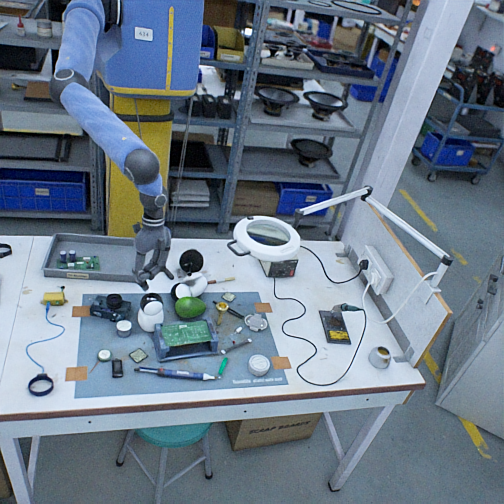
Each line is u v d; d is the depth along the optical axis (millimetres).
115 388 1249
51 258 1603
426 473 2090
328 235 3518
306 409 1431
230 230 3343
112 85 1840
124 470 1868
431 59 1566
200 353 1381
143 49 1787
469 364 2195
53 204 2922
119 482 1827
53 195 2882
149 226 1247
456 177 4833
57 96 1330
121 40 1767
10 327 1348
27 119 4170
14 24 2461
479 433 2314
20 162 2690
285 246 1279
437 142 4504
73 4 1559
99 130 1212
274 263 1685
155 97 1932
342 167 4524
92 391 1229
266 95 2999
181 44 1840
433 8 1513
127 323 1395
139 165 1132
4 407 1150
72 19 1525
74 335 1367
